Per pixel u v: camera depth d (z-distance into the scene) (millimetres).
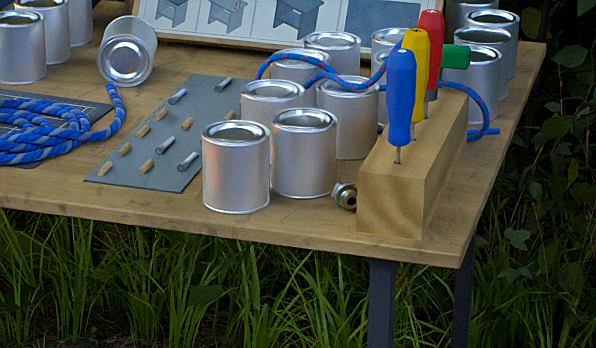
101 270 2822
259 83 1774
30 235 3056
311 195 1666
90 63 2075
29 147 1762
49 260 2967
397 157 1582
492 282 2822
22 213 3072
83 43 2142
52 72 2039
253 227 1601
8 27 1960
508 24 1993
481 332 2844
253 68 2064
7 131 1834
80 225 3041
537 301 2806
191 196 1670
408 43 1591
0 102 1866
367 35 2064
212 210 1636
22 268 2964
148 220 1632
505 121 1892
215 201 1630
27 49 1977
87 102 1928
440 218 1625
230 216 1623
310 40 1920
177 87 1991
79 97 1952
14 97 1942
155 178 1707
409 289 2764
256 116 1733
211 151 1610
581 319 2480
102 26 2227
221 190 1620
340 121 1749
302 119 1672
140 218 1633
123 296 2851
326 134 1646
